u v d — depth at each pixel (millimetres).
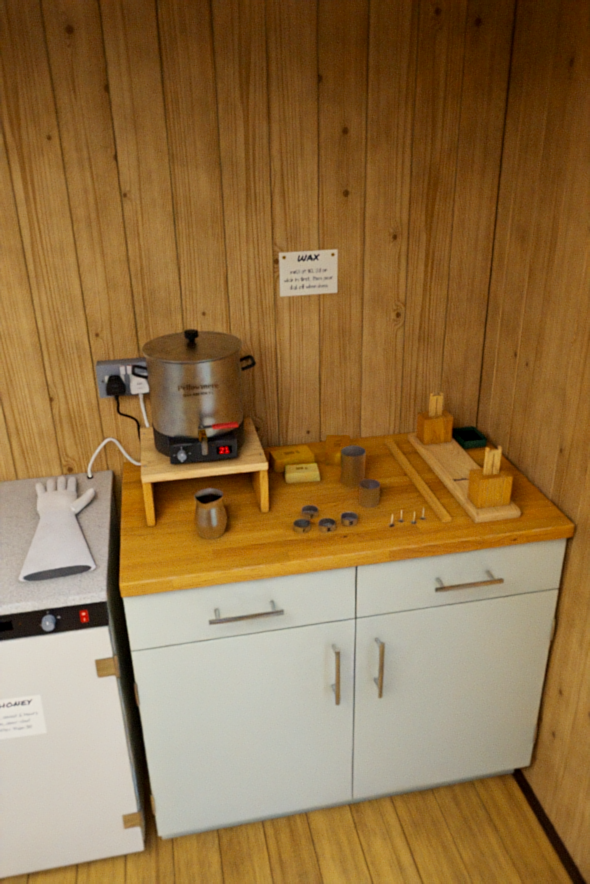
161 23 1579
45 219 1696
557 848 1886
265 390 1981
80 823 1749
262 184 1758
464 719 1864
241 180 1745
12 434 1894
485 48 1729
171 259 1789
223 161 1719
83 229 1721
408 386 2061
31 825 1721
